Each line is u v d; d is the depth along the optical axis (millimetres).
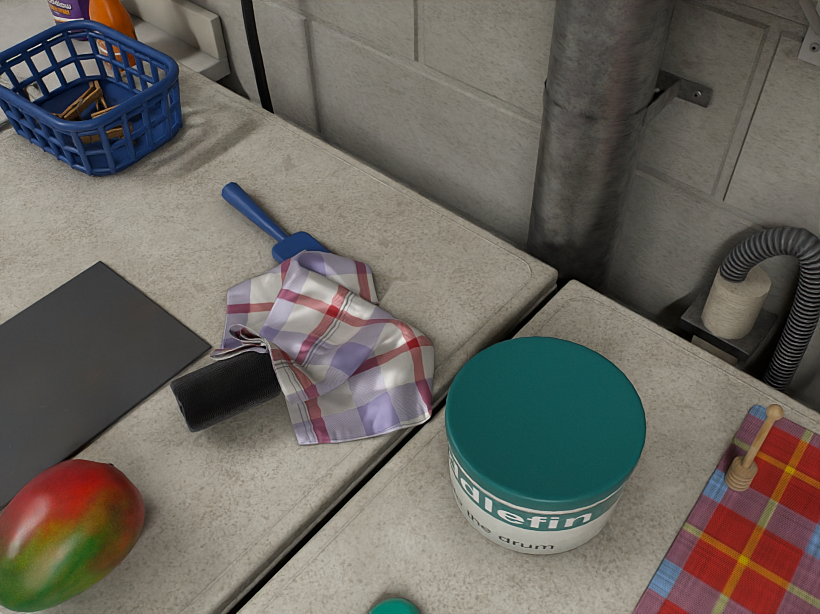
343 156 1002
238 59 1308
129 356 794
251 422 745
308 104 1249
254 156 1005
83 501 600
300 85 1234
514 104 965
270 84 1288
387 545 664
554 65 749
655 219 922
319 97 1227
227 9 1246
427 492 695
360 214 931
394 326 778
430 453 720
